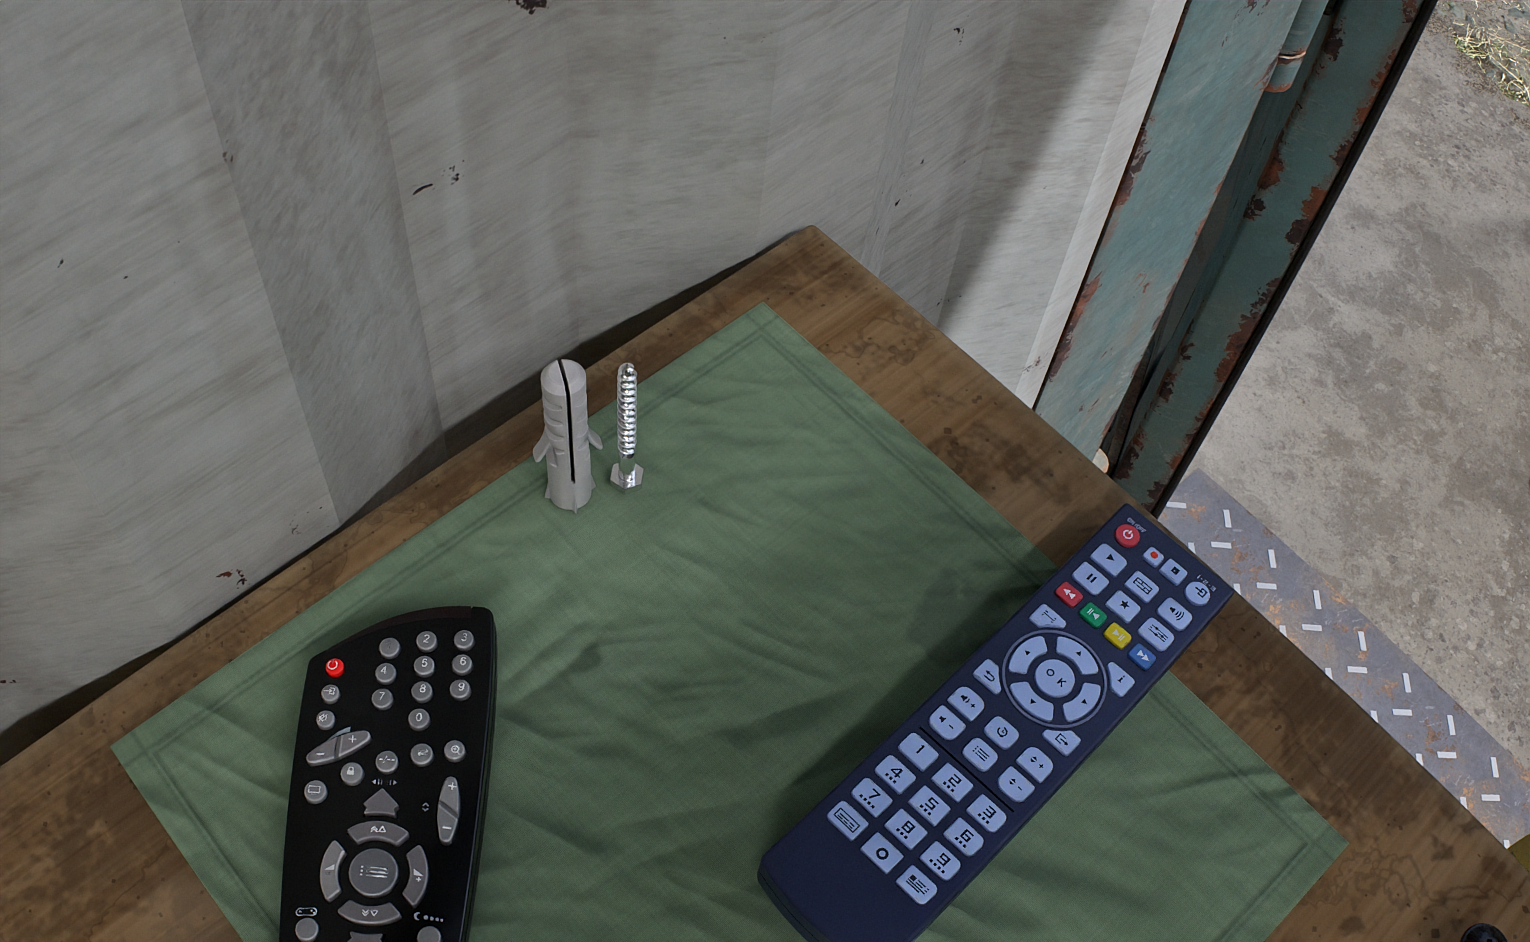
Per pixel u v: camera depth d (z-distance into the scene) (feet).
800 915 1.351
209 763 1.483
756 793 1.479
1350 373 5.689
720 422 1.715
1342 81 2.932
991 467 1.693
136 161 1.090
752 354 1.768
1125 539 1.556
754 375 1.752
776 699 1.533
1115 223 2.762
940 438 1.713
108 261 1.143
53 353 1.169
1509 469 5.461
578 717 1.519
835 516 1.651
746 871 1.436
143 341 1.237
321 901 1.345
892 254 2.466
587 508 1.651
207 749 1.491
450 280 1.678
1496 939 1.321
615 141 1.661
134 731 1.499
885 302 1.819
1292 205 3.272
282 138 1.232
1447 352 5.768
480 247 1.672
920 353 1.778
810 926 1.348
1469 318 5.874
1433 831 1.459
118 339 1.213
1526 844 2.019
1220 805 1.474
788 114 1.703
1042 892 1.426
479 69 1.454
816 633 1.574
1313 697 1.543
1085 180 2.547
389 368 1.650
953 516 1.654
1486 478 5.435
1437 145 6.450
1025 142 2.426
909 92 2.011
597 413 1.719
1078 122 2.407
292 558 1.647
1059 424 3.524
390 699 1.448
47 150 1.020
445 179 1.543
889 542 1.635
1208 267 3.812
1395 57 2.819
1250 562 5.205
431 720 1.445
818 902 1.349
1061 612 1.512
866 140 1.878
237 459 1.449
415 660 1.480
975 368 1.768
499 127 1.542
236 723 1.507
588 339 1.972
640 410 1.722
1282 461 5.451
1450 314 5.881
